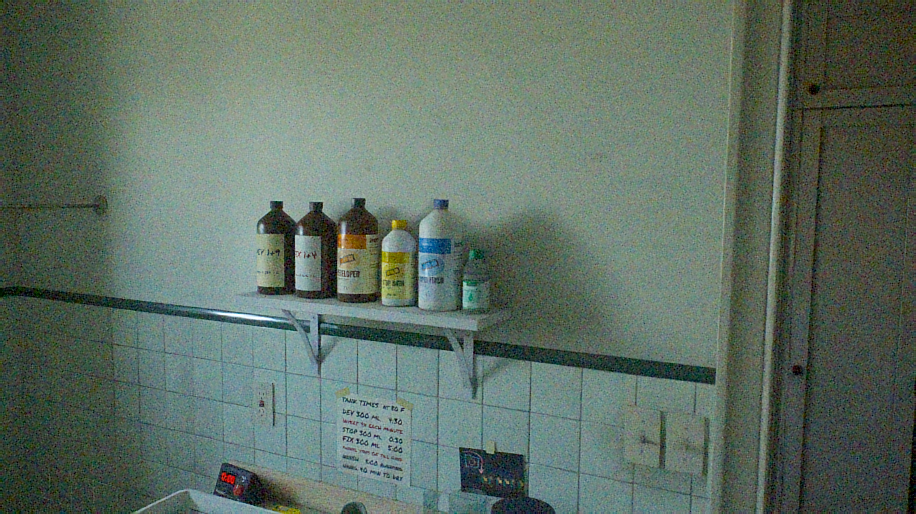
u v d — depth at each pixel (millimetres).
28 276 2189
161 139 1874
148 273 1936
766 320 1211
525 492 1450
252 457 1798
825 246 2553
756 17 1180
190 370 1880
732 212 1214
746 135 1200
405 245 1411
